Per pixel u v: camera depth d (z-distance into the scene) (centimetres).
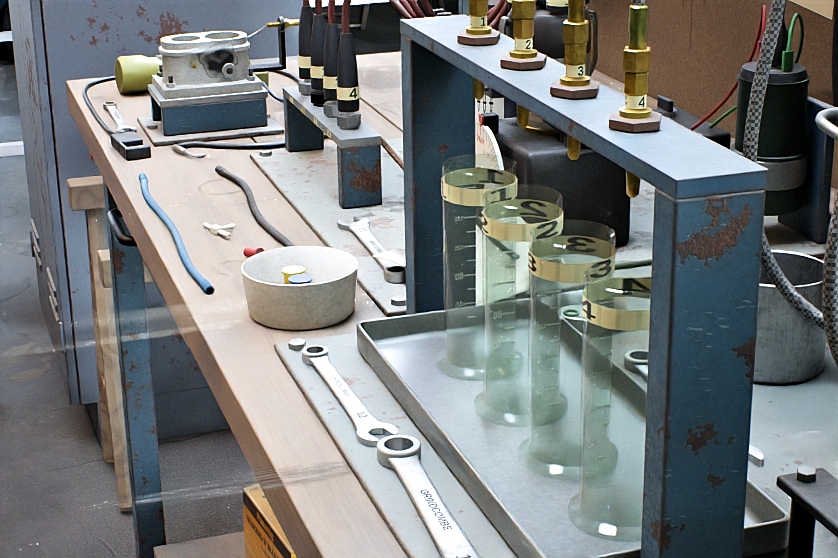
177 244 141.3
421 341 118.2
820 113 109.5
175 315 135.5
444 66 113.4
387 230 144.0
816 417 105.4
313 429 106.3
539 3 136.0
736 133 136.9
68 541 272.0
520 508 93.6
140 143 172.6
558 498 94.7
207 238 144.5
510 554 89.2
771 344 109.2
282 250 129.3
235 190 158.6
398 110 188.3
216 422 311.7
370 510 95.6
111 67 281.7
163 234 145.8
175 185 160.5
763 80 81.8
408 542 90.7
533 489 95.9
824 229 138.1
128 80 195.5
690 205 75.7
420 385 110.7
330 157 167.2
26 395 329.9
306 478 99.6
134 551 268.5
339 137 148.5
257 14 287.1
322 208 150.5
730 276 77.8
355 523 94.1
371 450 101.9
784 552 88.9
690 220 76.0
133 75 195.7
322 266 129.7
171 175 164.0
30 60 288.5
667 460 80.2
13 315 373.4
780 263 114.6
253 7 286.4
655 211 77.6
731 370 79.6
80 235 290.0
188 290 131.8
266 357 118.1
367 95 195.7
